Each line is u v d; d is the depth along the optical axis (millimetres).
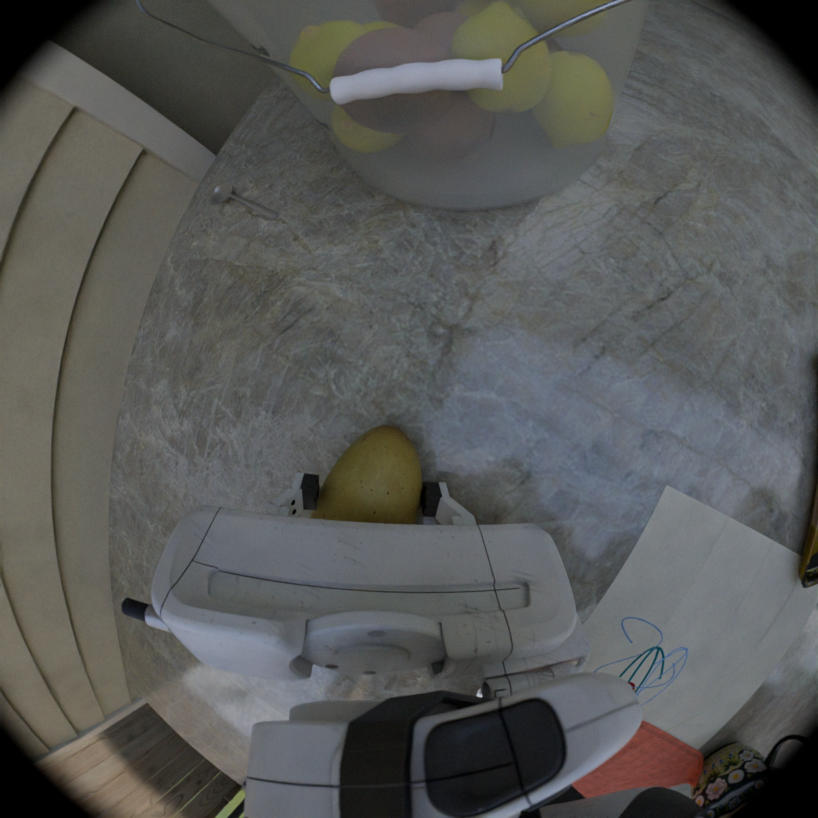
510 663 107
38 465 323
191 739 357
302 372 261
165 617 82
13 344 239
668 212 180
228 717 307
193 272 308
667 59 155
